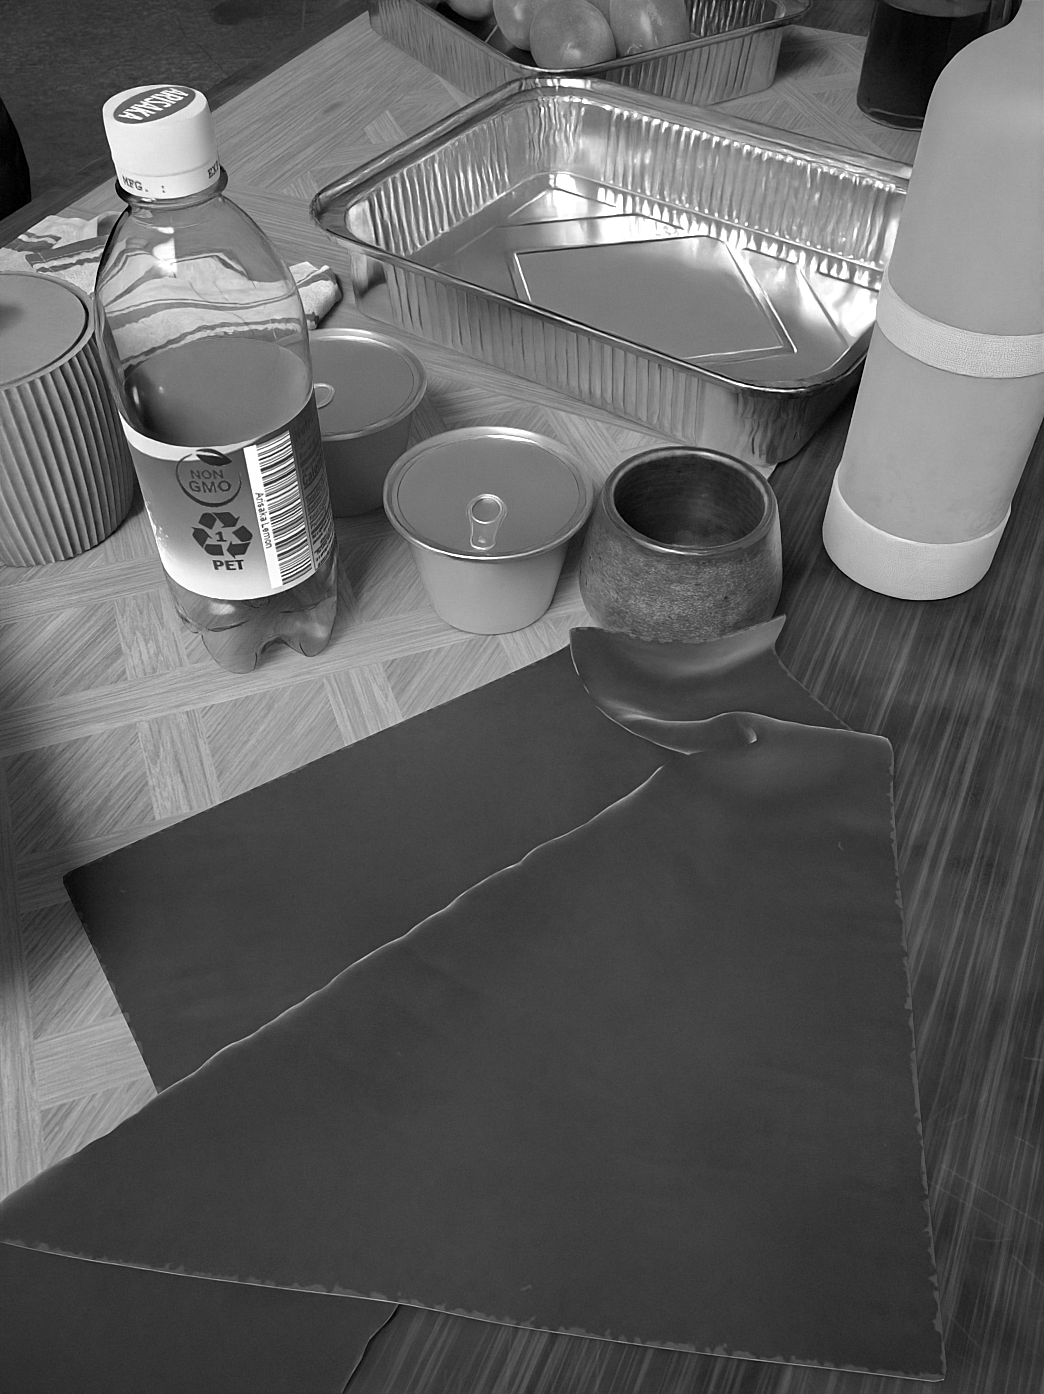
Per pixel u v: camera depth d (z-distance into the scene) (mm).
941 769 484
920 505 508
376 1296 345
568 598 545
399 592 547
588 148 803
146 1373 335
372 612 538
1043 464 617
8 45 2829
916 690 513
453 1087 387
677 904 436
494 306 632
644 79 844
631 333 691
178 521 449
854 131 871
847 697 510
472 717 496
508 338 642
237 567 462
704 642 485
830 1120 387
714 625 483
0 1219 349
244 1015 407
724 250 754
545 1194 370
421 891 440
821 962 425
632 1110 389
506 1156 373
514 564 486
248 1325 343
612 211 785
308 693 506
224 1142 375
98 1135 381
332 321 698
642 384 609
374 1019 399
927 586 537
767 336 689
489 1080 388
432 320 666
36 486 519
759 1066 399
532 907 429
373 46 970
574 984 409
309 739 489
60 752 484
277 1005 410
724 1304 350
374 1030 398
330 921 431
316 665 517
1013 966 426
